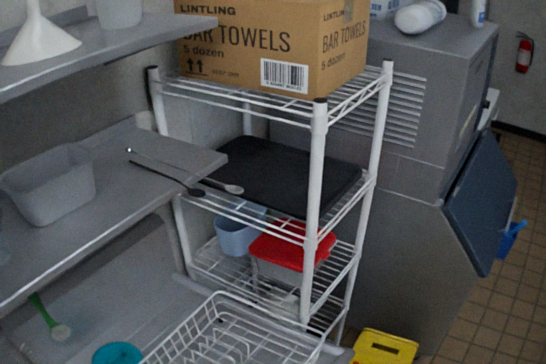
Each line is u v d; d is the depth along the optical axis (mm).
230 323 1177
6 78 473
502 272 2387
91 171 725
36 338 911
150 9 911
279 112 1459
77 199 722
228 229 1470
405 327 1742
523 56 3380
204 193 778
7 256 623
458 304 1501
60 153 744
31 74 475
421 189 1322
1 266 602
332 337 2061
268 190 1136
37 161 710
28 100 751
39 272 597
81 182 712
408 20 1118
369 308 1797
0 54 599
